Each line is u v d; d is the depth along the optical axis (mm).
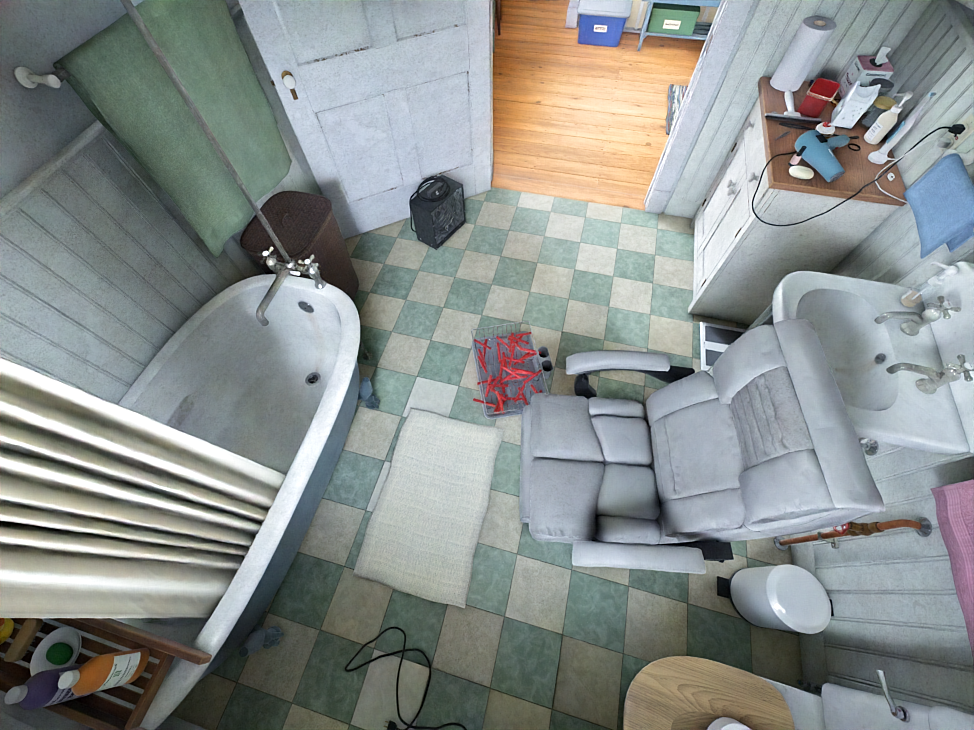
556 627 1600
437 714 1481
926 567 1163
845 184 1538
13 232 1131
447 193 2388
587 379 1476
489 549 1741
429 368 2177
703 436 1192
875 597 1297
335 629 1616
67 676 893
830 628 1441
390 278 2489
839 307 1397
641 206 2731
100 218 1329
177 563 1048
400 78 2037
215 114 1549
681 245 2559
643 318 2298
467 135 2451
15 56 1071
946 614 1087
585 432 1435
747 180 1758
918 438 1102
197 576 1083
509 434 1987
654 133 3124
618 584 1666
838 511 842
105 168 1313
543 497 1323
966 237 1207
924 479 1223
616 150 3037
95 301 1366
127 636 1077
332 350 1980
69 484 735
